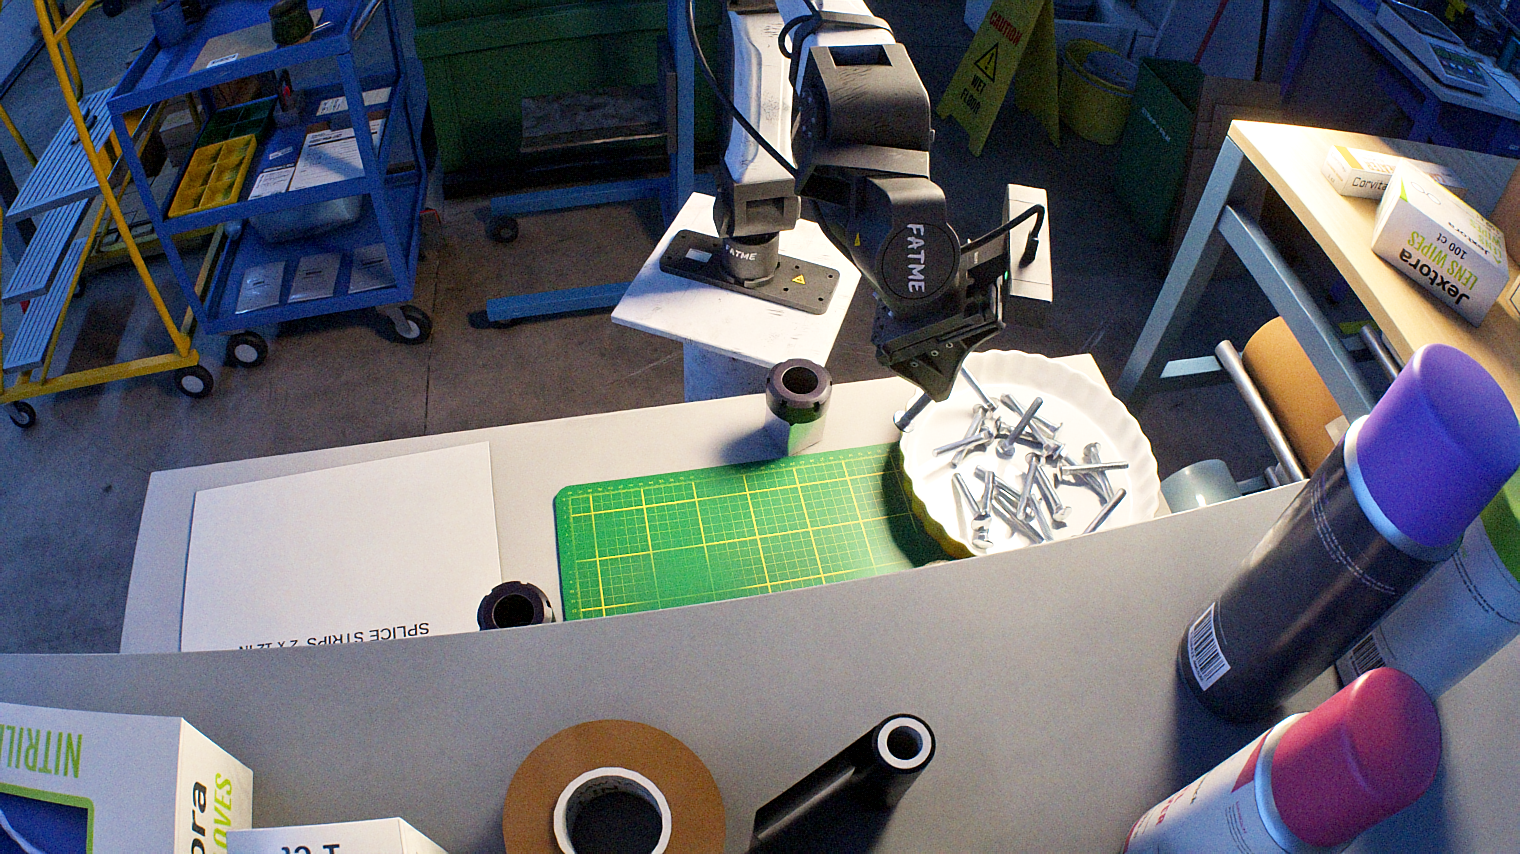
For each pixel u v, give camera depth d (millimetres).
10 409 1822
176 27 1529
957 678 366
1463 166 745
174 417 1974
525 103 2031
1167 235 2564
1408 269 578
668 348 2193
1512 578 249
